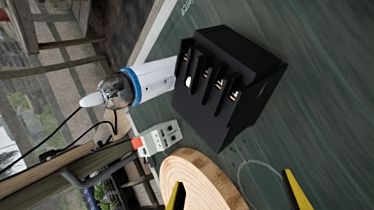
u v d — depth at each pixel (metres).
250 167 0.286
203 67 0.186
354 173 0.197
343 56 0.175
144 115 0.489
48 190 0.545
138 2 1.743
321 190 0.222
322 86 0.191
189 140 0.378
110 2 2.119
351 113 0.183
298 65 0.201
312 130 0.209
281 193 0.260
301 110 0.211
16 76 2.035
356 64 0.172
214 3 0.251
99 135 0.977
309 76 0.197
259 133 0.258
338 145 0.197
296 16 0.190
